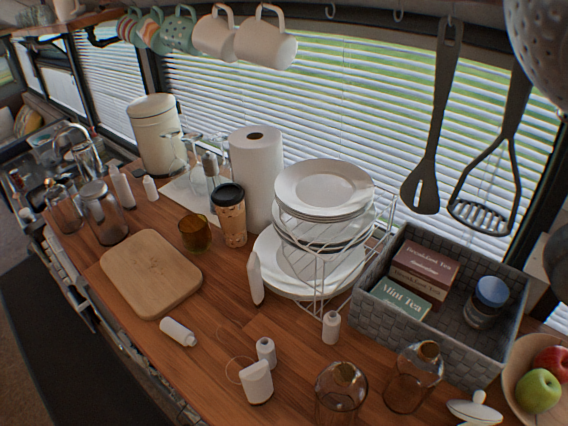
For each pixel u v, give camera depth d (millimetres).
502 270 614
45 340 1926
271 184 813
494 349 586
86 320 1583
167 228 950
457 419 502
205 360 634
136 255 841
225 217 800
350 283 714
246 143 763
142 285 762
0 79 3183
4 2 1517
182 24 661
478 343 606
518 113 349
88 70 1723
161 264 813
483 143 589
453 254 684
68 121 2229
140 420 1558
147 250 853
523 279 588
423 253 683
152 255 838
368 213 701
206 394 578
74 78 1884
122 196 985
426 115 638
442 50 377
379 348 633
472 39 461
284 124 912
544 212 523
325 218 598
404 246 702
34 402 1590
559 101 230
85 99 1914
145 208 1030
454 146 621
